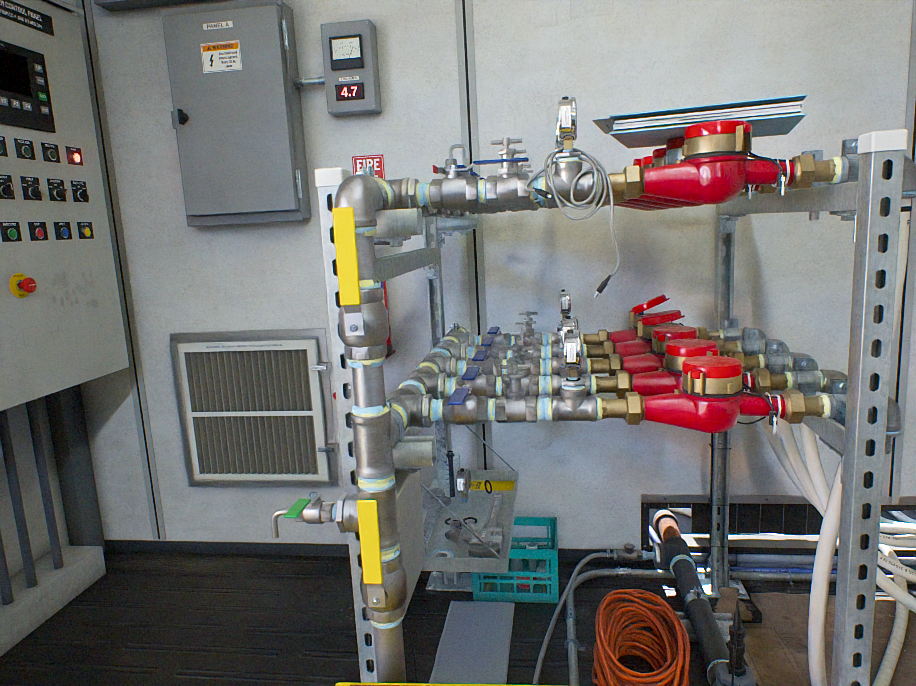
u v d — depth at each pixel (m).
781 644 1.676
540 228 1.974
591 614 1.858
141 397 2.261
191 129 1.938
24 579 2.022
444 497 1.773
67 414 2.224
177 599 2.048
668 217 1.917
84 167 1.902
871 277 0.934
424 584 2.060
